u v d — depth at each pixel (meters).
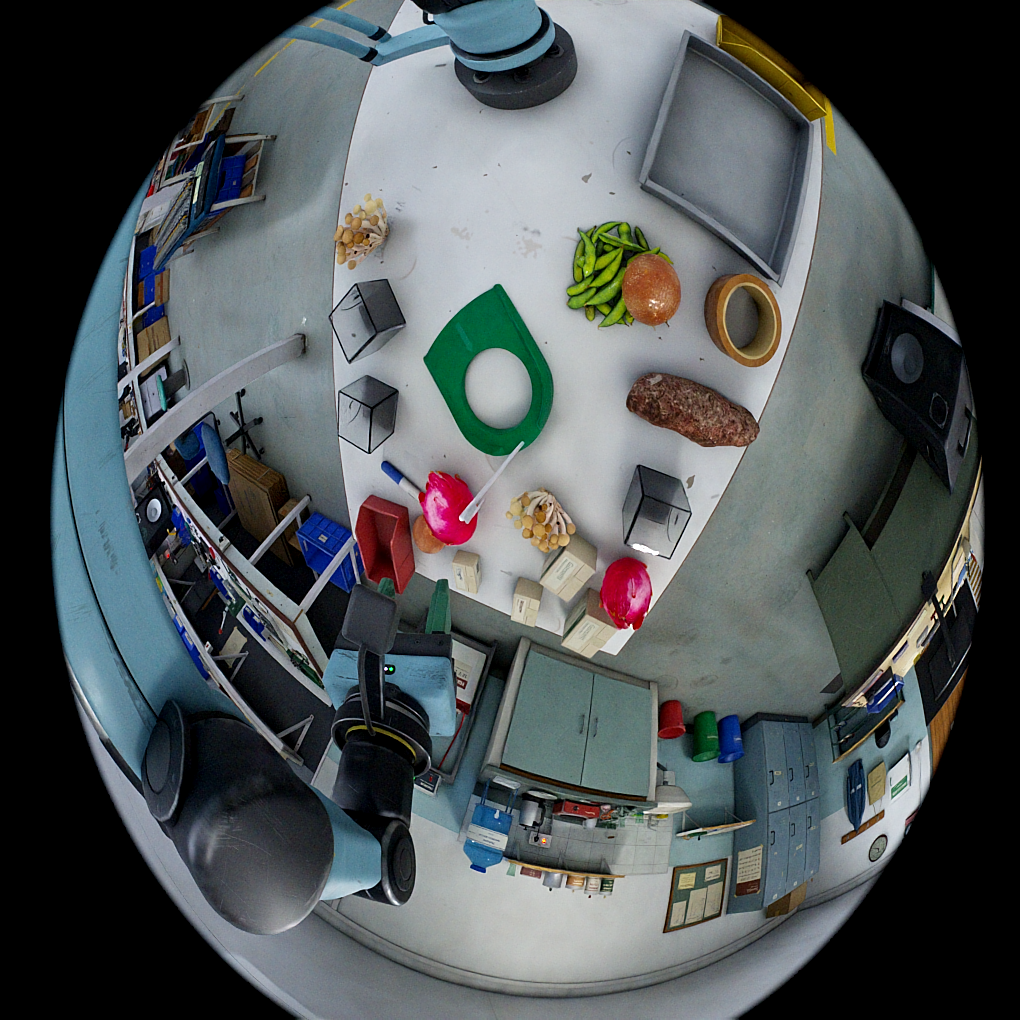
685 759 2.020
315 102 0.414
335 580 2.018
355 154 0.241
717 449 0.373
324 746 1.554
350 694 0.155
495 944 0.897
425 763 0.169
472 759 1.839
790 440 0.896
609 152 0.211
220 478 1.493
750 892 0.802
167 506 1.574
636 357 0.349
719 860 1.272
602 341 0.352
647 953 0.772
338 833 0.063
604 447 0.428
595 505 0.483
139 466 0.414
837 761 1.190
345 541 1.918
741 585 1.344
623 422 0.401
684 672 1.848
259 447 1.876
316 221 0.880
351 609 0.122
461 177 0.266
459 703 1.894
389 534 0.658
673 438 0.389
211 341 1.407
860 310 0.428
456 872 1.248
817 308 0.571
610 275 0.285
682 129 0.154
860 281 0.355
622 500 0.465
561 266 0.313
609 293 0.298
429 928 0.900
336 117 0.525
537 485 0.494
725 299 0.236
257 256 0.983
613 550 0.520
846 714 1.419
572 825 1.601
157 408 1.774
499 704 2.172
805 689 1.658
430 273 0.352
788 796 1.262
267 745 0.051
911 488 0.377
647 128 0.173
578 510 0.497
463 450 0.496
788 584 1.235
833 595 0.884
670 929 0.895
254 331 1.290
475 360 0.410
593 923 1.045
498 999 0.501
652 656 1.829
